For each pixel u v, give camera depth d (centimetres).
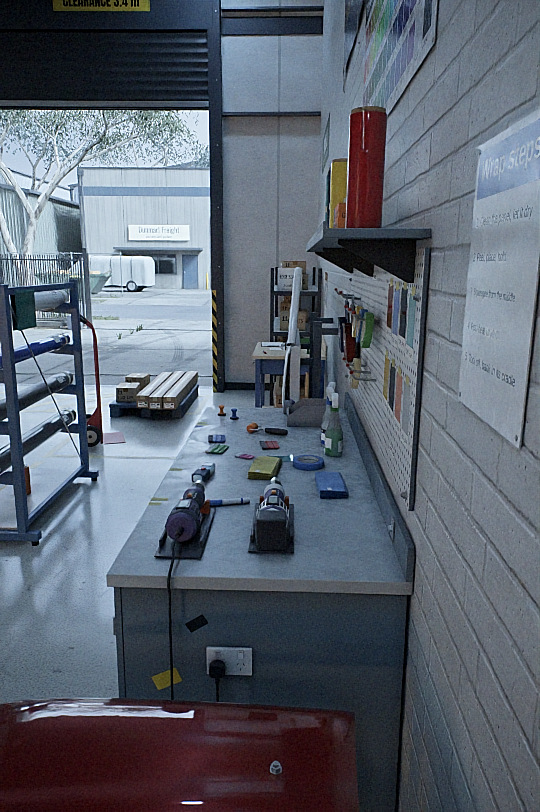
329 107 549.1
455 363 113.8
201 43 708.1
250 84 729.9
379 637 153.0
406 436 151.6
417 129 153.3
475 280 100.2
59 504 426.0
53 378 438.3
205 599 152.6
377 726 158.8
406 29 168.2
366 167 154.0
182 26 702.7
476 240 100.1
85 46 715.0
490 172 93.8
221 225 749.7
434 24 134.2
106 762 101.8
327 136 567.5
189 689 158.5
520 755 80.4
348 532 174.0
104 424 636.1
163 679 158.1
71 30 711.9
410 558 145.8
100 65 718.8
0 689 242.8
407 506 149.4
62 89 725.0
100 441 566.5
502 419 86.4
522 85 83.3
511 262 84.0
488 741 93.0
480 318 97.2
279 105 733.6
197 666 156.9
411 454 145.4
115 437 586.9
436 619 125.6
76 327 444.2
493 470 91.8
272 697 158.1
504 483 87.1
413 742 147.1
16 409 346.4
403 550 150.6
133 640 156.0
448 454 117.8
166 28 703.8
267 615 152.9
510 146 85.4
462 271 110.3
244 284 782.4
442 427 122.7
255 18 712.5
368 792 163.3
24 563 342.9
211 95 717.5
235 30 716.0
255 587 149.1
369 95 248.7
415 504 147.7
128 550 162.3
